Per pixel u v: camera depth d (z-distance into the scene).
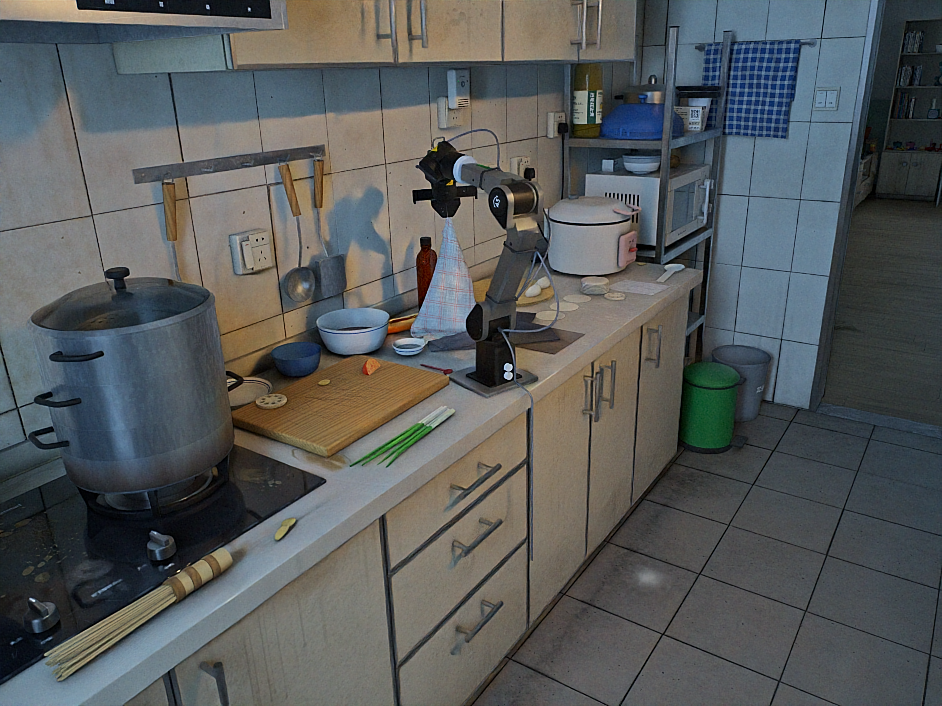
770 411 3.224
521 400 1.533
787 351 3.197
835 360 3.750
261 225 1.642
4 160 1.190
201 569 0.972
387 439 1.367
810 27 2.775
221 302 1.590
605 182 2.748
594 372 1.926
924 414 3.157
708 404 2.812
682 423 2.922
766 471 2.753
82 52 1.259
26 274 1.249
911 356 3.773
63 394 1.039
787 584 2.157
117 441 1.056
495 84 2.294
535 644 1.959
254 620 1.059
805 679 1.823
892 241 6.145
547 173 2.667
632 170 2.728
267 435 1.382
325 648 1.206
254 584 0.992
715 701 1.769
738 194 3.111
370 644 1.309
